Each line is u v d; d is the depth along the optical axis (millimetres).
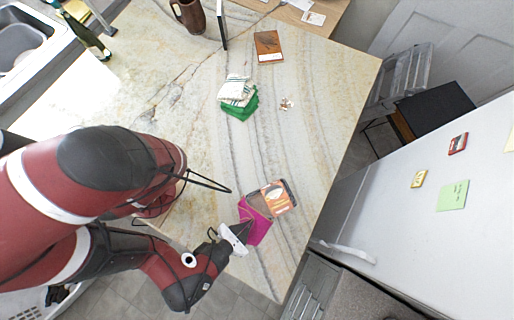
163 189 617
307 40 1199
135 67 1151
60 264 300
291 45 1189
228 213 919
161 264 536
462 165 549
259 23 1238
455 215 490
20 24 1310
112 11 1337
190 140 1022
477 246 413
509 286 342
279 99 1085
